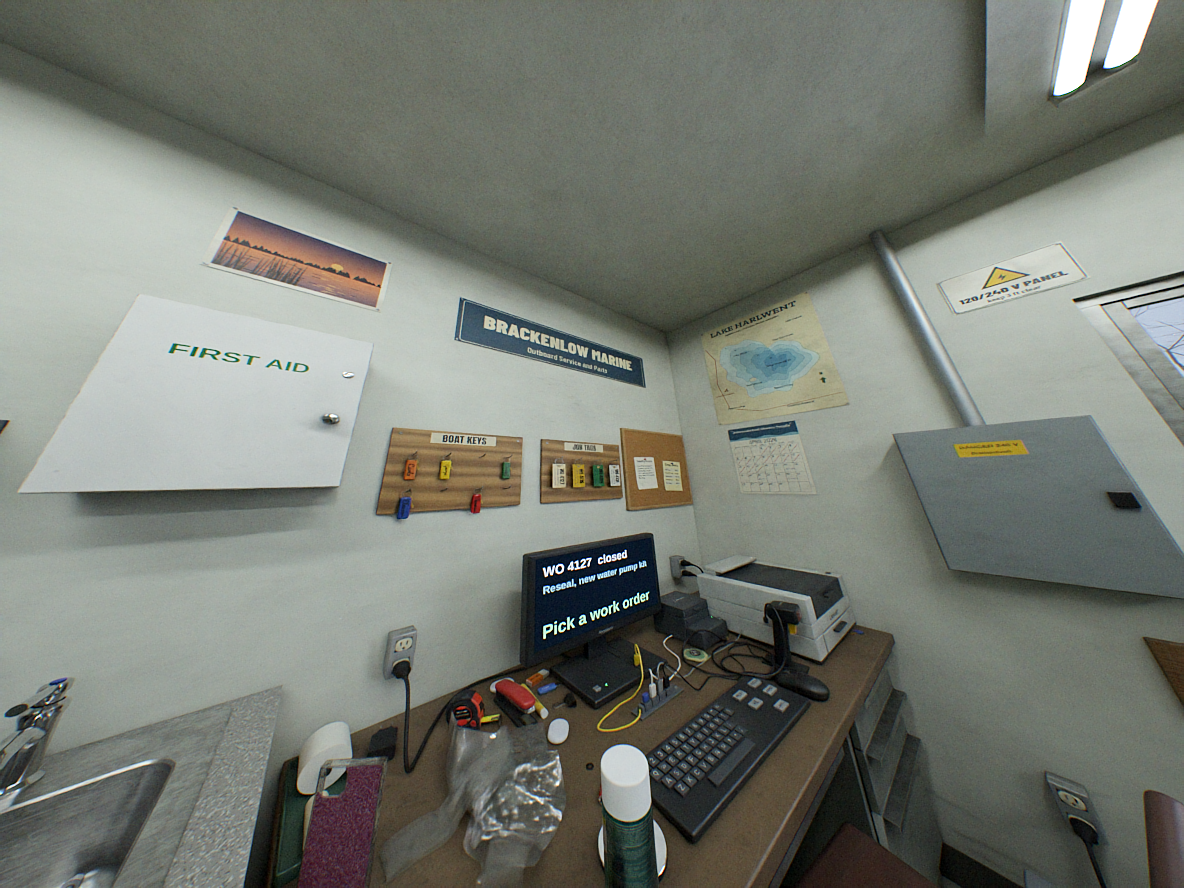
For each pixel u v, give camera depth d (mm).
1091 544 725
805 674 754
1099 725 729
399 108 785
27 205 608
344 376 718
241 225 807
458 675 798
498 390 1127
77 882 376
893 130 863
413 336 997
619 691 738
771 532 1327
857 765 731
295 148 871
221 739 480
